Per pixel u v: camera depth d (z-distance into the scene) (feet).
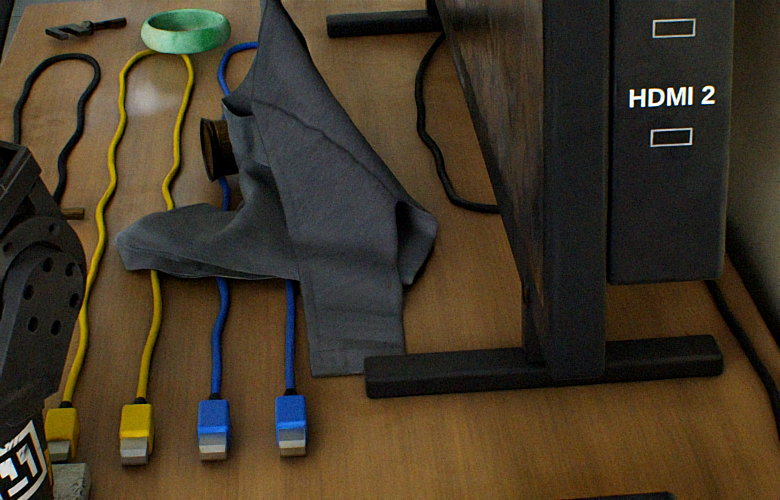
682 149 2.270
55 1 11.010
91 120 3.854
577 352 2.372
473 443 2.574
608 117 2.237
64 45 4.348
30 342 2.195
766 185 3.065
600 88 2.214
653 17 2.191
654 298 2.972
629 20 2.191
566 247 2.305
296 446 2.532
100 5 4.646
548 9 2.179
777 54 2.932
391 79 4.013
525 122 2.468
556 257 2.312
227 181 3.506
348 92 3.946
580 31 2.180
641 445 2.548
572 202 2.278
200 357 2.845
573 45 2.188
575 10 2.168
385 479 2.495
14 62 4.248
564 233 2.296
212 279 3.105
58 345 2.241
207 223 3.191
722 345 2.812
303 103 3.002
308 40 4.294
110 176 3.533
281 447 2.532
